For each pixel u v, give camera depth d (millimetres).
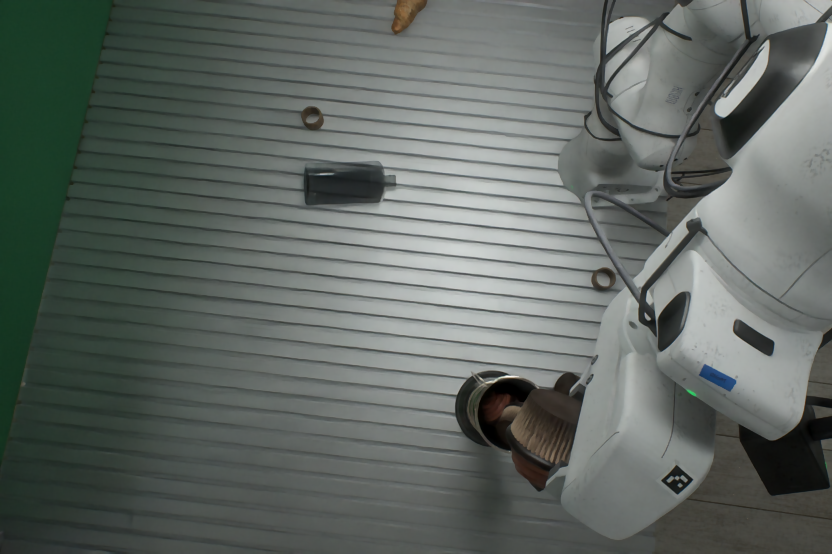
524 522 1183
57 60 1235
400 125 1357
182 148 1346
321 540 1176
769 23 515
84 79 1330
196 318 1260
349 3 1403
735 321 291
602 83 995
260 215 1303
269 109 1359
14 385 1214
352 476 1199
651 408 313
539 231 1298
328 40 1387
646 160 963
